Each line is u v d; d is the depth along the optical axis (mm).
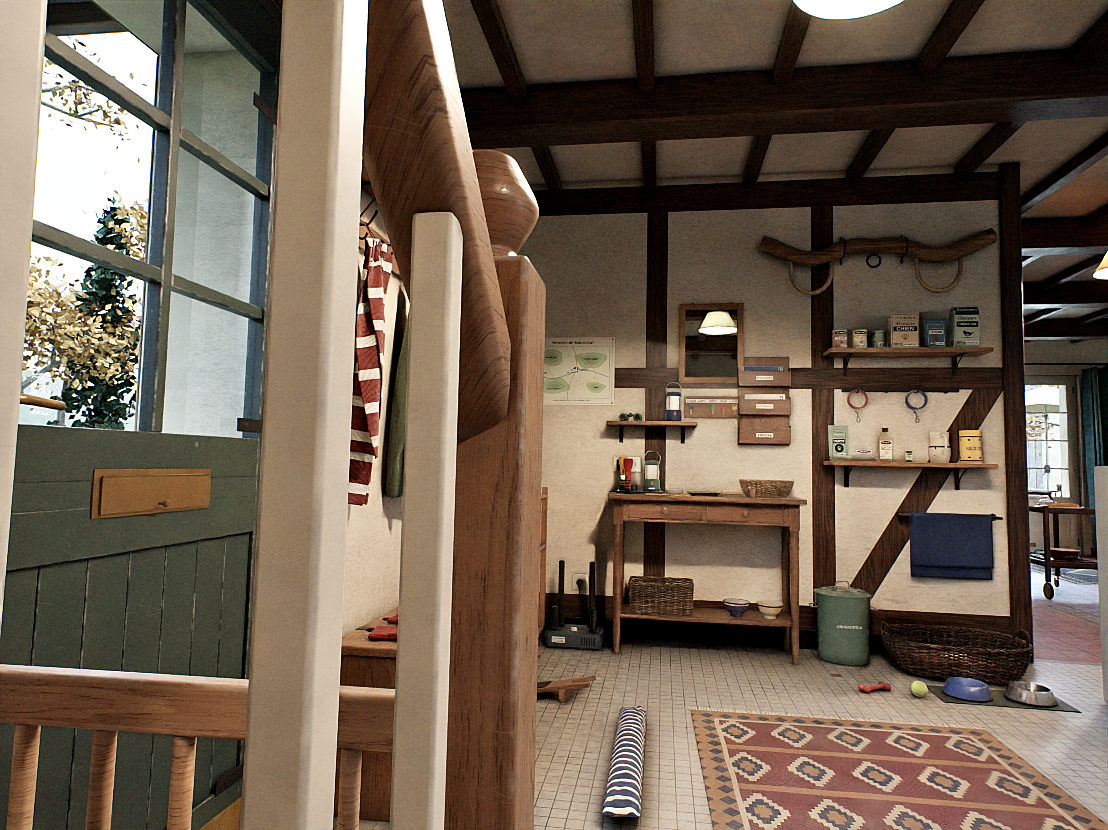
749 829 1889
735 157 3814
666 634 3904
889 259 3893
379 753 1913
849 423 3858
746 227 4021
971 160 3661
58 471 1133
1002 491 3720
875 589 3774
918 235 3880
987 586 3696
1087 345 8675
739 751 2400
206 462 1494
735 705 2874
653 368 4037
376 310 2092
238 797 1625
